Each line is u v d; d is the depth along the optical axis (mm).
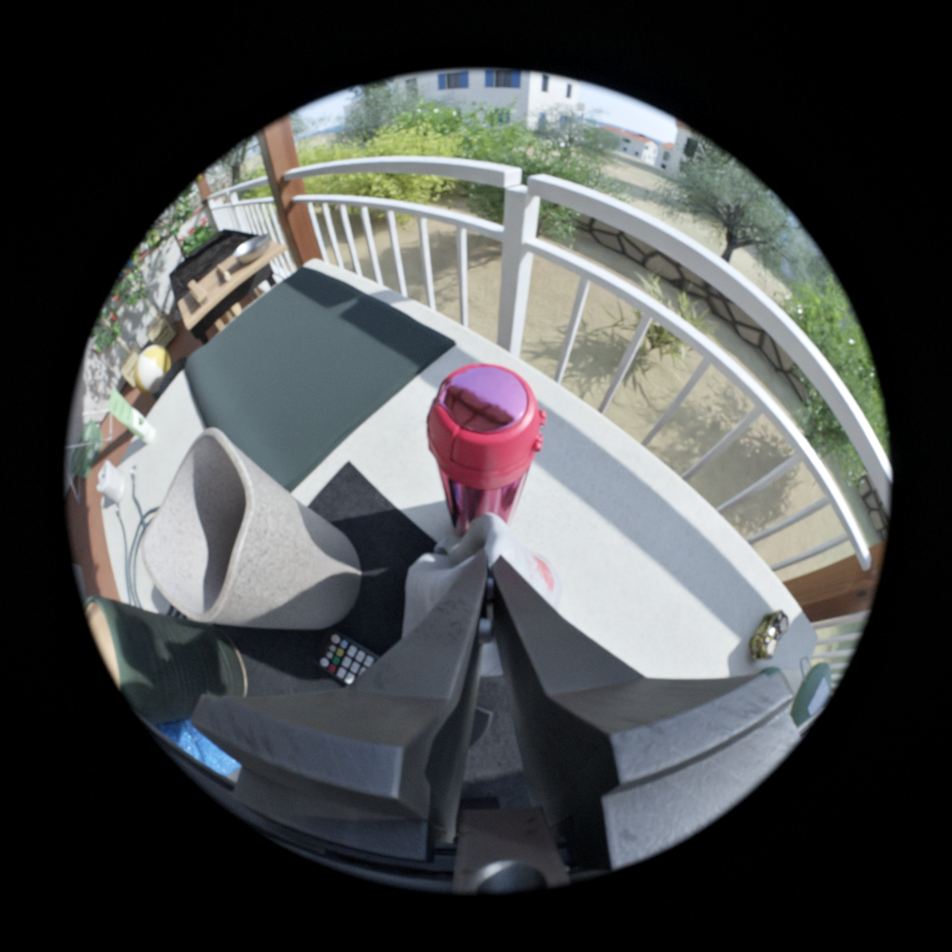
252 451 401
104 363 1147
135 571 332
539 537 380
